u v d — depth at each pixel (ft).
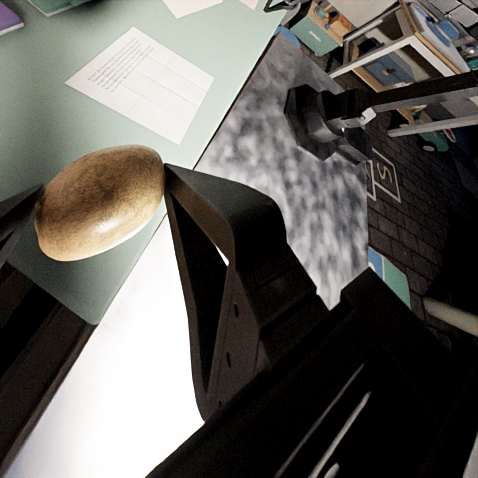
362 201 1.673
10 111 0.706
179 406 0.731
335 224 1.436
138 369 0.729
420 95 1.225
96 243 0.234
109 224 0.242
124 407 0.677
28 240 0.584
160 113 0.951
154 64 1.067
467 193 6.460
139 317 0.791
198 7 1.476
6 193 0.608
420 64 6.082
